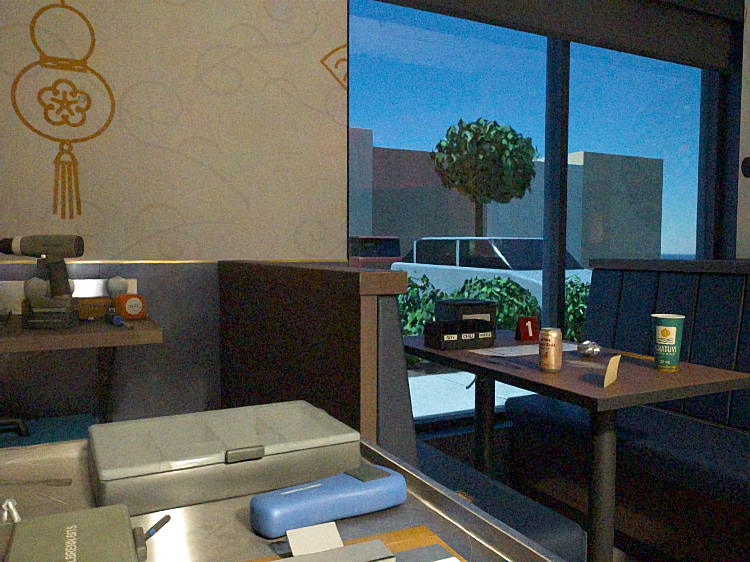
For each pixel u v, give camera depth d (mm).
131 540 488
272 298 1630
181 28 2085
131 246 2047
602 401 1474
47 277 1929
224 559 523
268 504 560
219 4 2138
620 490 2252
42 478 705
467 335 2193
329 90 2338
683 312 2499
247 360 1857
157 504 613
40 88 1905
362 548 515
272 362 1641
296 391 1480
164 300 2091
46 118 1917
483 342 2227
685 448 2039
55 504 634
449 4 2618
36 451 760
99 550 470
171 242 2104
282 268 1541
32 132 1901
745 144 3494
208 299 2158
